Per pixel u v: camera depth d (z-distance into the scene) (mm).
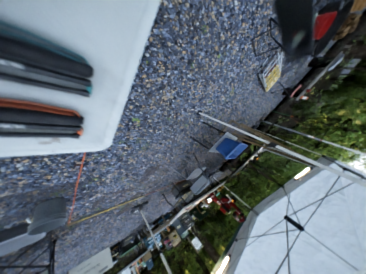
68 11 164
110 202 1773
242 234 2794
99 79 232
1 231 1033
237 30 1128
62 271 2373
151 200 2737
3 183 823
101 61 217
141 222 3419
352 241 1760
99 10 179
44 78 190
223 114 2076
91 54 204
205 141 2297
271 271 1844
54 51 169
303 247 2107
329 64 2710
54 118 210
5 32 140
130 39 220
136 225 3320
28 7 146
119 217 2302
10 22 146
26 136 209
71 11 165
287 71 2508
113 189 1610
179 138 1734
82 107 245
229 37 1115
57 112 215
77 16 171
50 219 980
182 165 2472
